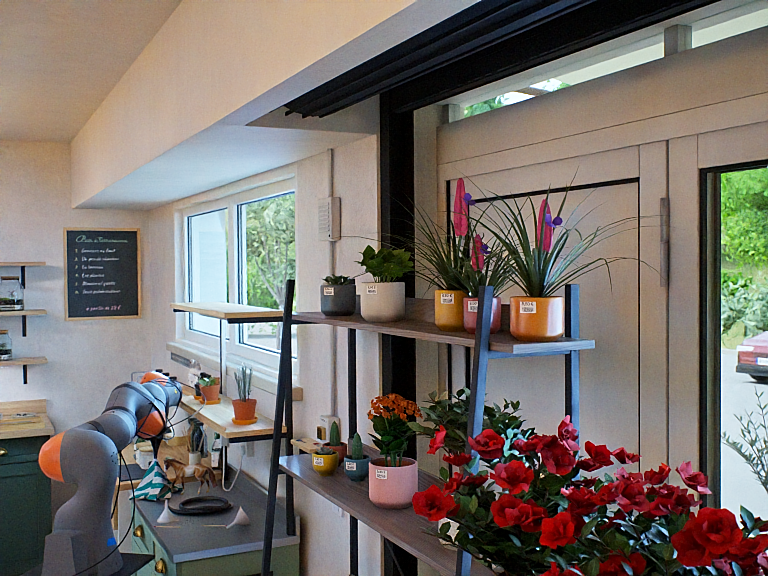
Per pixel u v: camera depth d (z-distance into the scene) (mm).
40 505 4905
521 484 1150
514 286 2264
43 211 5397
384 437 1975
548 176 2096
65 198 5453
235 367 3708
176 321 4980
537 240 1603
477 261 1673
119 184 3908
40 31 2882
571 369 1603
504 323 1777
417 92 2291
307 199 3004
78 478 2645
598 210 1956
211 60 2268
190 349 4532
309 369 3020
